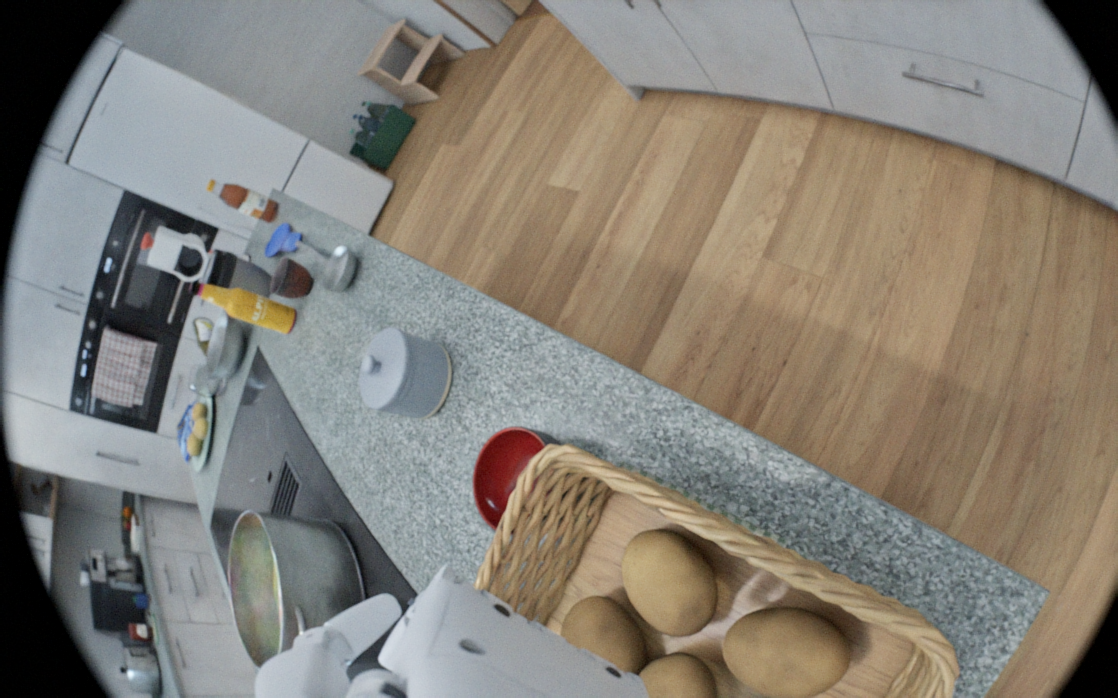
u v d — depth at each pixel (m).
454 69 2.771
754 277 1.368
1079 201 0.819
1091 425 0.736
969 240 1.021
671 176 1.617
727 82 1.377
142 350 1.900
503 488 0.450
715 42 1.200
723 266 1.432
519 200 2.024
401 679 0.089
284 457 0.782
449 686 0.082
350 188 2.482
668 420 0.403
